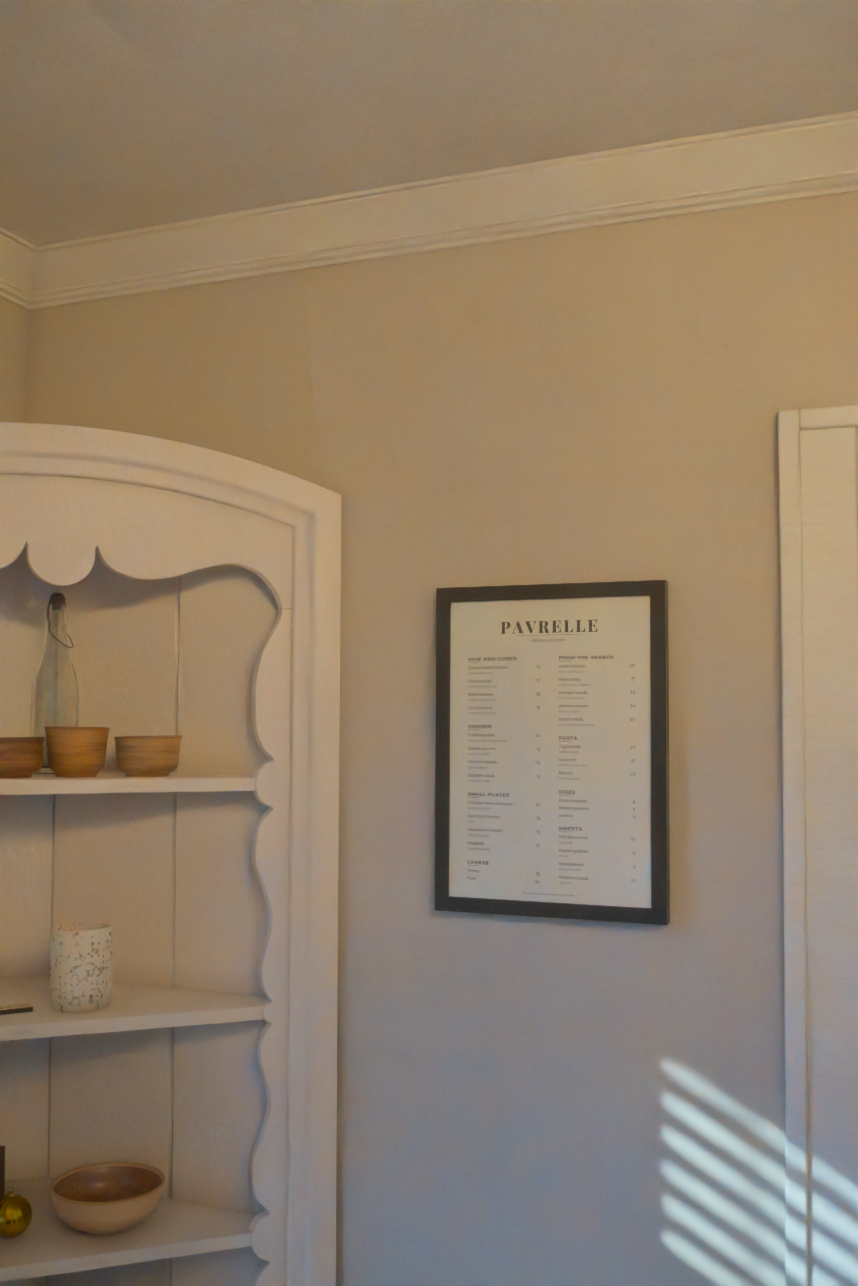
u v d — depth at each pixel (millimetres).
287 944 1744
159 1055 1848
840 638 1522
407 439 1771
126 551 1691
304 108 1505
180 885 1851
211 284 1908
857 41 1343
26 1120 1903
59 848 1935
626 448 1652
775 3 1273
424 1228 1694
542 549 1687
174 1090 1835
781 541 1547
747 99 1475
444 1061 1697
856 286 1554
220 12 1296
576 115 1520
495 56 1384
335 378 1819
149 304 1949
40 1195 1829
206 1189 1806
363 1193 1730
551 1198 1631
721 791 1581
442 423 1752
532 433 1702
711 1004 1570
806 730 1531
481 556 1719
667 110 1505
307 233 1810
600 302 1677
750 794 1568
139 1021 1666
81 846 1920
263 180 1710
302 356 1842
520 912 1635
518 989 1664
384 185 1726
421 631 1746
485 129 1558
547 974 1651
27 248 1941
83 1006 1678
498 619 1681
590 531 1664
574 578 1669
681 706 1606
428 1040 1707
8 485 1638
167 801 1867
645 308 1653
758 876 1558
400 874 1737
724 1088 1558
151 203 1788
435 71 1417
